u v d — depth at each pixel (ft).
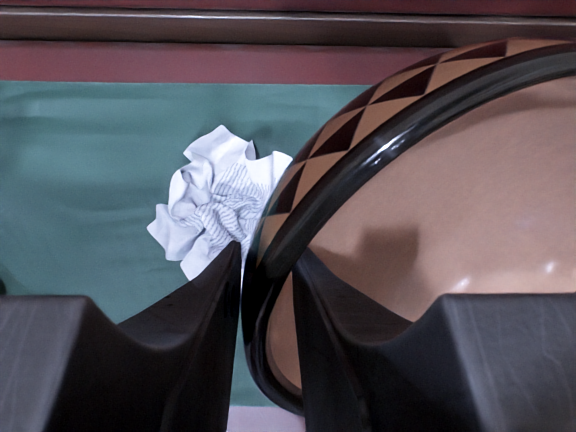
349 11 1.468
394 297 0.659
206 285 0.330
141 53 1.558
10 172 1.469
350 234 0.569
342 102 1.551
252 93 1.545
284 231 0.367
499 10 1.453
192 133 1.513
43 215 1.449
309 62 1.575
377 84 0.405
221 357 0.340
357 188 0.344
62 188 1.466
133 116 1.516
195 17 1.484
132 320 0.265
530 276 0.652
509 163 0.572
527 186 0.598
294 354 0.546
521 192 0.604
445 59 0.372
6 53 1.540
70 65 1.541
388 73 1.579
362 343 0.201
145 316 0.272
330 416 0.267
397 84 0.372
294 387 0.527
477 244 0.652
